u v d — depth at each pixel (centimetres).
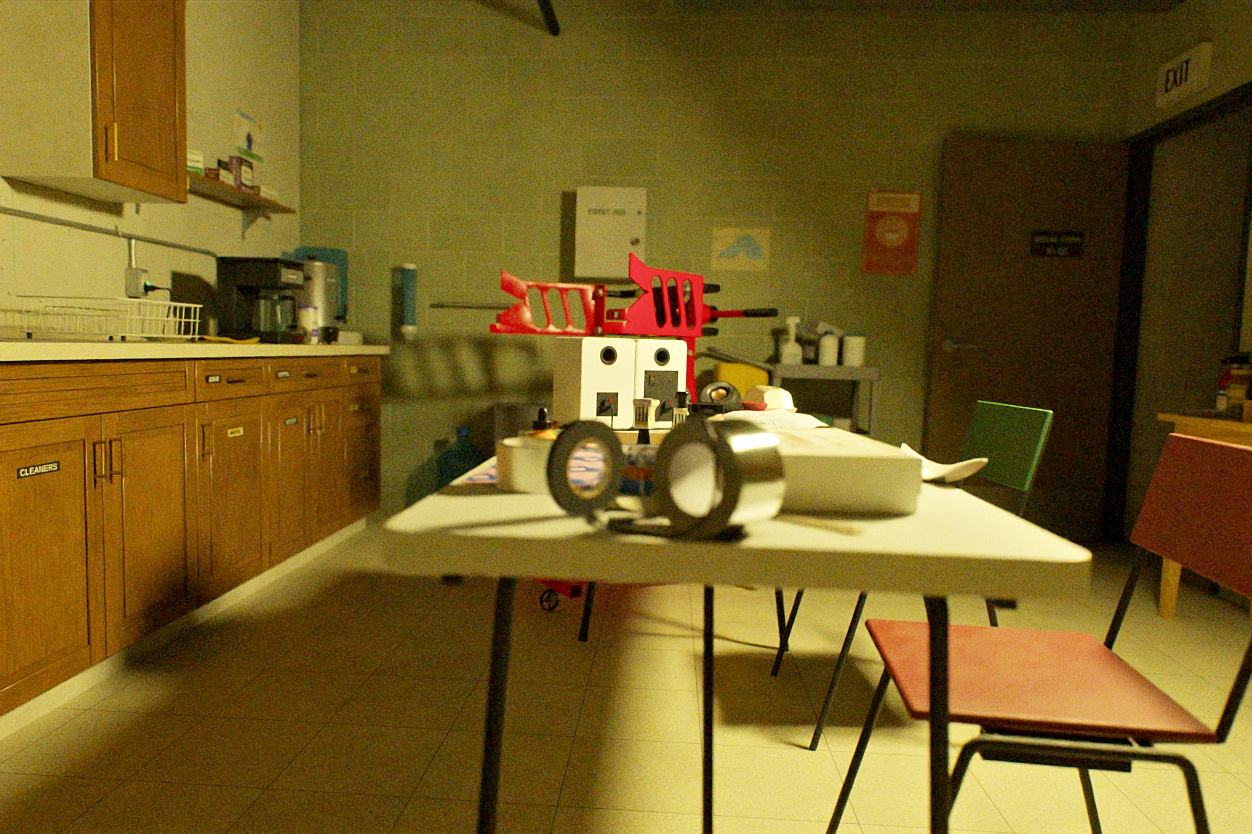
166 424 237.2
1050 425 197.5
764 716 214.8
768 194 435.9
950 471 128.6
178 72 285.3
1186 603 327.4
